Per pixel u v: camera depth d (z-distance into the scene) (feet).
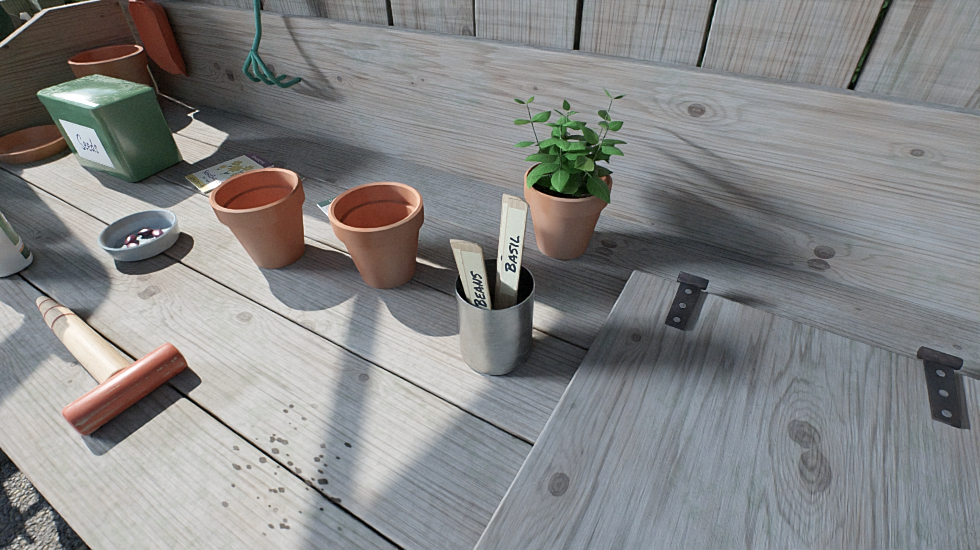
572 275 1.831
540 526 1.071
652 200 1.990
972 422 1.241
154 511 1.163
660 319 1.563
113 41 3.229
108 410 1.322
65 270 1.917
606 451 1.208
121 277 1.875
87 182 2.500
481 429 1.327
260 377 1.480
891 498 1.095
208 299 1.765
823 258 1.759
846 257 1.715
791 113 1.557
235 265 1.920
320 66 2.548
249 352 1.560
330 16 2.450
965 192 1.428
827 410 1.283
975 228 1.464
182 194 2.375
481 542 1.047
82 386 1.462
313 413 1.376
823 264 1.771
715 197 1.845
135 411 1.389
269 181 1.926
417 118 2.402
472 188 2.357
